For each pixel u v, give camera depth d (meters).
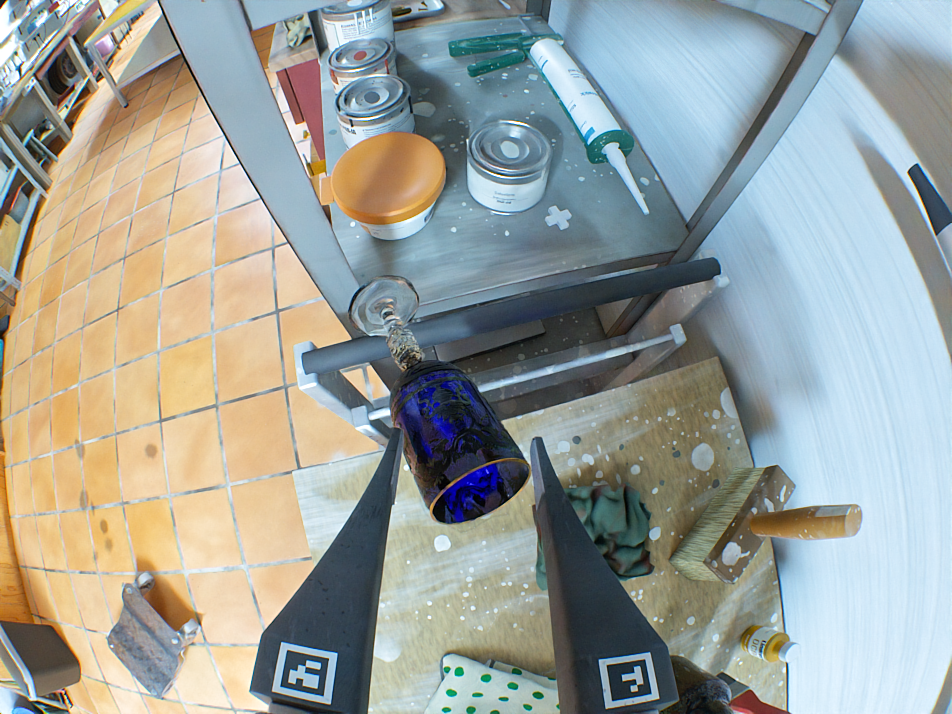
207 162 1.569
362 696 0.099
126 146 1.659
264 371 1.288
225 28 0.115
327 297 0.356
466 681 0.352
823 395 0.330
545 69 0.503
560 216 0.453
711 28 0.305
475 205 0.462
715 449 0.446
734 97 0.329
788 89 0.213
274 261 1.408
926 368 0.194
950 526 0.155
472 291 0.431
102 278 1.394
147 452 1.188
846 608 0.282
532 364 0.600
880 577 0.238
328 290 0.346
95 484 1.134
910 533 0.206
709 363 0.477
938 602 0.143
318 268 0.313
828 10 0.130
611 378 0.712
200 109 1.703
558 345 0.799
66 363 1.271
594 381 0.799
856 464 0.288
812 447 0.355
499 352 0.792
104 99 1.889
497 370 0.595
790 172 0.300
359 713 0.093
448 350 0.774
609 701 0.097
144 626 0.911
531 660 0.377
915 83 0.115
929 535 0.180
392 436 0.201
